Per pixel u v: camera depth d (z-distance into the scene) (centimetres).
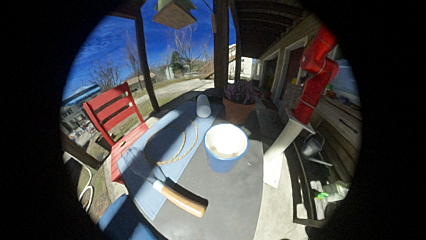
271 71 363.5
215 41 44.8
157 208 7.8
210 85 401.5
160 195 10.5
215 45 47.7
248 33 140.2
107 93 22.6
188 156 19.8
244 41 207.0
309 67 11.7
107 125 27.0
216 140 19.0
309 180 21.8
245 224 6.1
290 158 61.9
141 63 82.8
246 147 11.5
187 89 347.2
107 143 55.3
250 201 9.9
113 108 30.2
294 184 36.4
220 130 17.2
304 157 39.3
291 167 52.5
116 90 28.9
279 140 46.1
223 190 12.8
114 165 20.4
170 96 271.5
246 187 12.7
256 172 15.2
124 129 118.2
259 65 441.3
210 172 16.4
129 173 12.1
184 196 10.4
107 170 36.5
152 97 138.1
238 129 15.2
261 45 204.0
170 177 14.5
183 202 8.8
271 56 210.8
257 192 11.2
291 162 57.3
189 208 8.0
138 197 8.2
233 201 10.6
